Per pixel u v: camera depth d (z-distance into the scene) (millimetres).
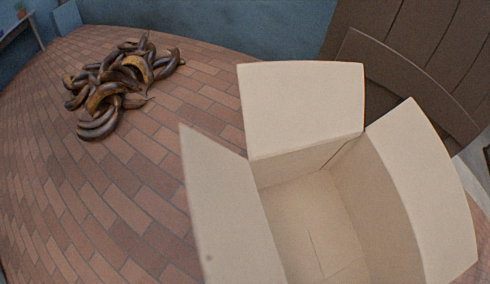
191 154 124
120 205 328
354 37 300
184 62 594
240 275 99
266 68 208
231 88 550
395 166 227
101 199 327
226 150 183
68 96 505
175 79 562
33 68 688
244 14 539
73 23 971
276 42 570
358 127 272
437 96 265
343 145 299
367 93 400
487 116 160
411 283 149
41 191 296
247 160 233
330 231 326
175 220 328
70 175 343
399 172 219
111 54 529
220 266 90
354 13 268
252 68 204
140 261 271
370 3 231
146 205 337
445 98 250
